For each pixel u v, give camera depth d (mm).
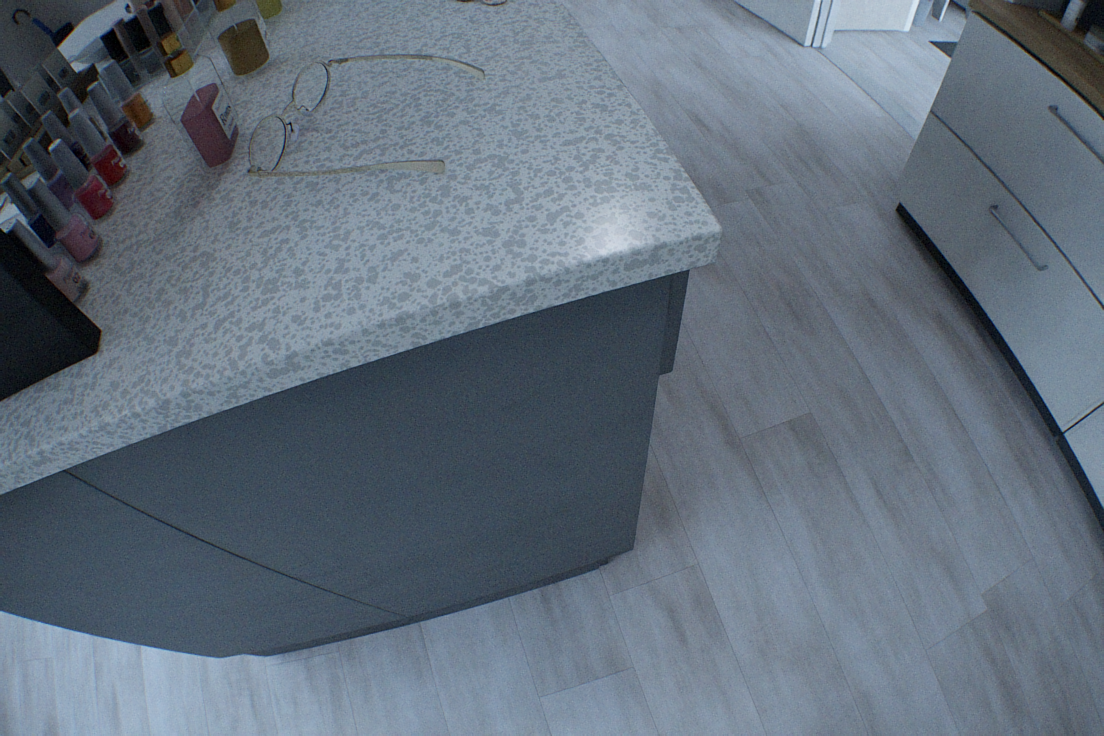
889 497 1117
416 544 590
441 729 891
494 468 482
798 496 1126
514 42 399
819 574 1040
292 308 262
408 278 270
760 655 963
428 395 350
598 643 983
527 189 302
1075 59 804
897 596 1006
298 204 305
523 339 336
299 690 908
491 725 899
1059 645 910
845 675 932
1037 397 1207
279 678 917
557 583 1042
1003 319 1201
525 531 676
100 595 442
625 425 498
